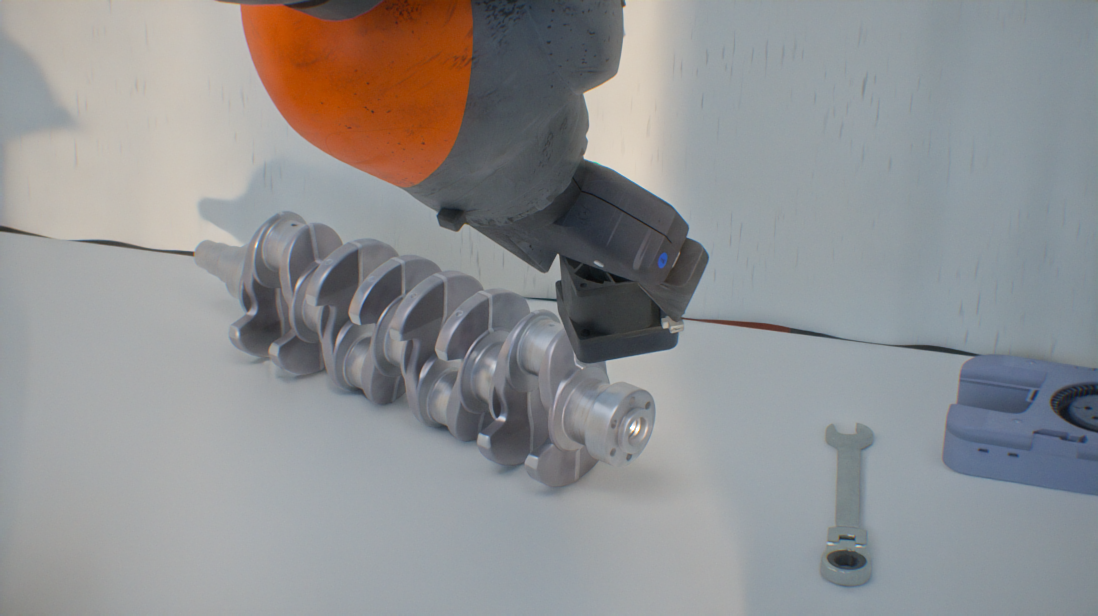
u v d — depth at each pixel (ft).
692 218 5.831
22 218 6.316
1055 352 5.753
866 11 5.508
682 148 5.767
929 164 5.633
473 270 6.061
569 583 4.780
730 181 5.780
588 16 3.330
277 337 5.655
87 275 6.082
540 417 5.219
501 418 5.139
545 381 4.988
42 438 5.277
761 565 4.865
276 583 4.750
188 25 5.966
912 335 5.829
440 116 3.355
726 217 5.822
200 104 6.047
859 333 5.844
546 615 4.669
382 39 3.277
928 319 5.812
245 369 5.617
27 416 5.370
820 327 5.882
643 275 3.969
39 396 5.461
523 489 5.127
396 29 3.277
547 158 3.652
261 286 5.570
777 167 5.749
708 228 5.837
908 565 4.881
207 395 5.489
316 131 3.393
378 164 3.473
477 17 3.310
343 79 3.295
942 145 5.614
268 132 6.035
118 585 4.726
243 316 5.586
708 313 5.936
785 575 4.832
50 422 5.347
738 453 5.303
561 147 3.671
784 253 5.838
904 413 5.503
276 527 4.951
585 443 4.982
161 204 6.189
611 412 4.934
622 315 4.320
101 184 6.224
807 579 4.820
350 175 6.001
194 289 6.021
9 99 6.178
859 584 4.801
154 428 5.334
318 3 3.036
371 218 6.038
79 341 5.729
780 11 5.580
